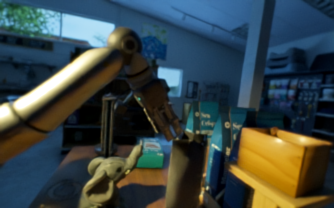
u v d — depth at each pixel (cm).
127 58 28.1
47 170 191.2
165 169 91.1
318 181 30.2
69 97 24.4
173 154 42.8
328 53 366.6
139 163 88.7
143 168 89.8
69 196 62.3
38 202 57.8
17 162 202.3
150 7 441.3
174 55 533.9
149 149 96.5
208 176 67.0
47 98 23.1
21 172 182.1
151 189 71.7
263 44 162.0
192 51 551.4
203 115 86.4
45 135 24.3
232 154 55.1
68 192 64.5
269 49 518.3
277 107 475.2
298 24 369.0
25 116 22.0
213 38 547.8
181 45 537.0
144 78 30.3
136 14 483.0
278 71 420.8
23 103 22.4
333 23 339.4
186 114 534.3
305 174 27.6
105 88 293.5
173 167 42.7
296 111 412.1
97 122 260.1
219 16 409.0
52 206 56.6
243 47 565.9
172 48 529.0
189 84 561.6
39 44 419.3
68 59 442.8
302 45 423.9
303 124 405.6
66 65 443.1
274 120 54.8
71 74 24.3
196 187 40.1
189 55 549.8
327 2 288.4
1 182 161.9
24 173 180.8
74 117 241.5
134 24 484.8
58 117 24.6
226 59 595.6
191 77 562.0
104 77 26.6
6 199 140.5
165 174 85.7
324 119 365.3
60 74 24.6
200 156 40.0
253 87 164.8
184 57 545.3
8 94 413.8
